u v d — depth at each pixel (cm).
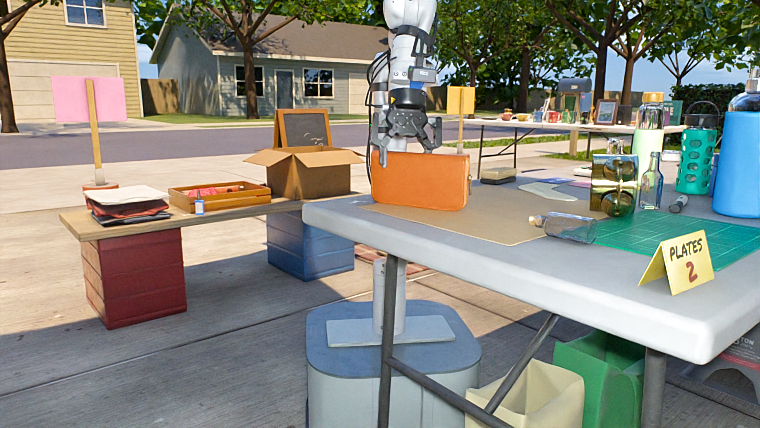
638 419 135.1
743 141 92.1
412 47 99.3
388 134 99.7
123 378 178.9
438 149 976.4
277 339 208.5
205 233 367.9
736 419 158.8
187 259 309.3
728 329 52.2
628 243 76.5
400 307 142.8
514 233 82.6
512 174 133.0
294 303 244.9
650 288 59.2
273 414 159.4
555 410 117.7
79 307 238.3
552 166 745.5
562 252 72.7
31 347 200.3
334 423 128.5
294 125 450.7
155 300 224.7
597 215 95.8
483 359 193.9
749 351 170.7
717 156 112.2
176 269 228.1
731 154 94.0
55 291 257.4
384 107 100.9
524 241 77.9
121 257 212.8
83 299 247.6
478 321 226.8
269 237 297.4
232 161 772.7
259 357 194.0
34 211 432.5
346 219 93.7
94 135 361.4
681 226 87.0
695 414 161.1
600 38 1327.8
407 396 130.0
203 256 315.3
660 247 57.8
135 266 216.9
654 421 69.8
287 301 247.2
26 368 184.9
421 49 88.7
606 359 159.4
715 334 50.0
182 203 240.9
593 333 154.2
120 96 369.2
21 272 284.4
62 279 274.1
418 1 99.9
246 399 167.1
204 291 259.0
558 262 68.3
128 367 186.2
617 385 142.8
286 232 280.6
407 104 98.7
